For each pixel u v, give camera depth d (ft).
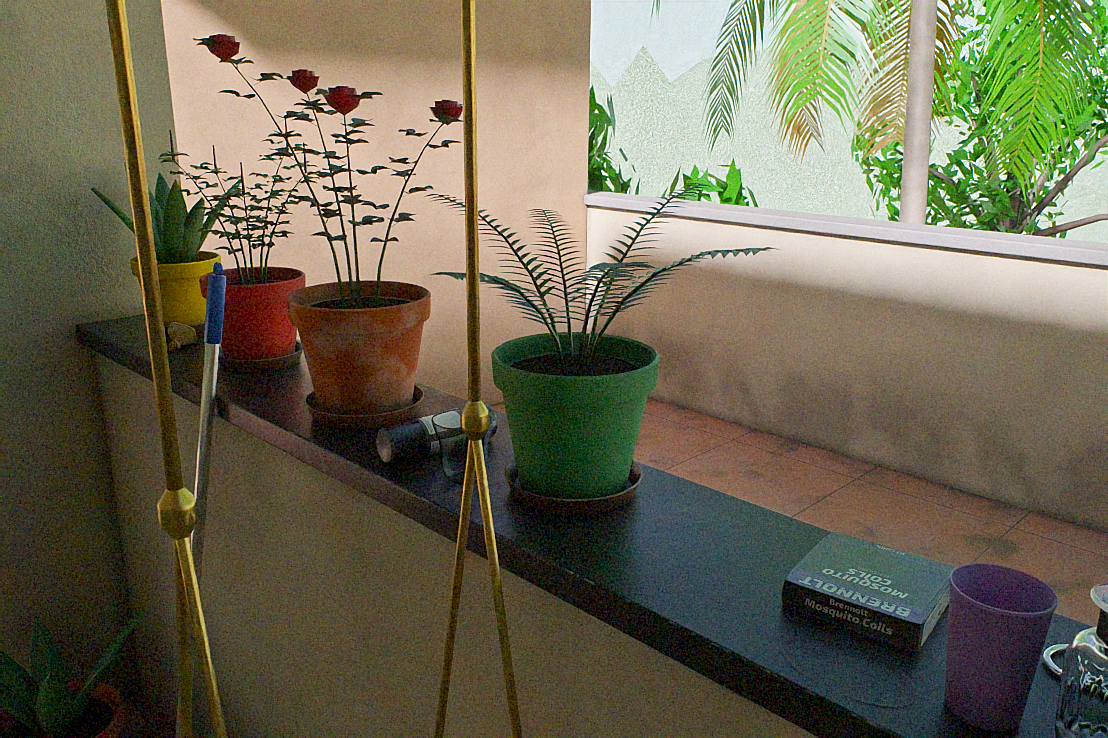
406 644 4.118
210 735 6.240
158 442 5.832
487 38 13.165
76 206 6.092
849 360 12.565
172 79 10.160
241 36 10.609
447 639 3.199
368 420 4.299
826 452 13.010
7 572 6.275
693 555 3.172
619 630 2.943
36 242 5.967
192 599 2.237
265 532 4.953
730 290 13.725
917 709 2.386
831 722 2.421
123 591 6.895
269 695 5.366
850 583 2.810
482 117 13.405
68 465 6.411
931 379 11.796
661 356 14.946
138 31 6.138
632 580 3.004
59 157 5.958
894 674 2.529
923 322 11.720
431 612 3.914
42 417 6.221
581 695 3.301
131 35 6.113
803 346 13.031
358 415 4.280
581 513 3.452
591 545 3.236
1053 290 10.561
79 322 6.261
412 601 4.007
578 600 3.056
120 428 6.297
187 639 2.359
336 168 4.505
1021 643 2.204
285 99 11.157
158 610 6.498
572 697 3.341
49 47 5.787
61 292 6.139
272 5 10.795
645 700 3.064
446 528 3.530
